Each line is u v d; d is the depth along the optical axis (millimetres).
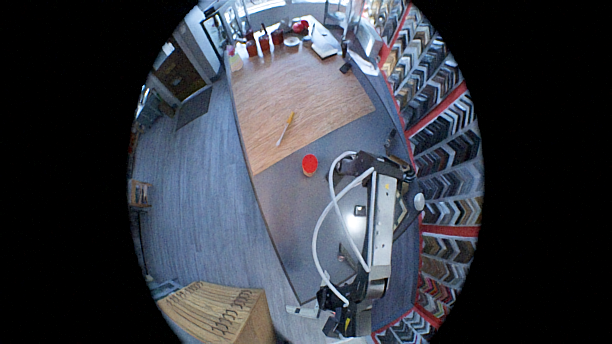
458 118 552
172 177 1591
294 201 692
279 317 1339
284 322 1328
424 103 1005
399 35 954
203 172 1597
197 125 1708
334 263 648
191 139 1676
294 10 1568
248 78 804
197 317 622
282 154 722
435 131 939
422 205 641
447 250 772
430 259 1049
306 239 666
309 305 1360
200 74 1532
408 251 1437
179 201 1536
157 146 1694
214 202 1541
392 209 237
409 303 1302
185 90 1619
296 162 720
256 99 775
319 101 768
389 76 1525
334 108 761
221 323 640
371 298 202
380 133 745
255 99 775
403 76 1210
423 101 1005
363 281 213
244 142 734
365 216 665
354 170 384
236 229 1498
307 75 799
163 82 1088
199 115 1729
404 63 1107
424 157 1180
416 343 556
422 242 1276
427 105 967
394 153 728
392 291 1361
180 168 1610
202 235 1476
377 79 1808
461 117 517
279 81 793
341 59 827
